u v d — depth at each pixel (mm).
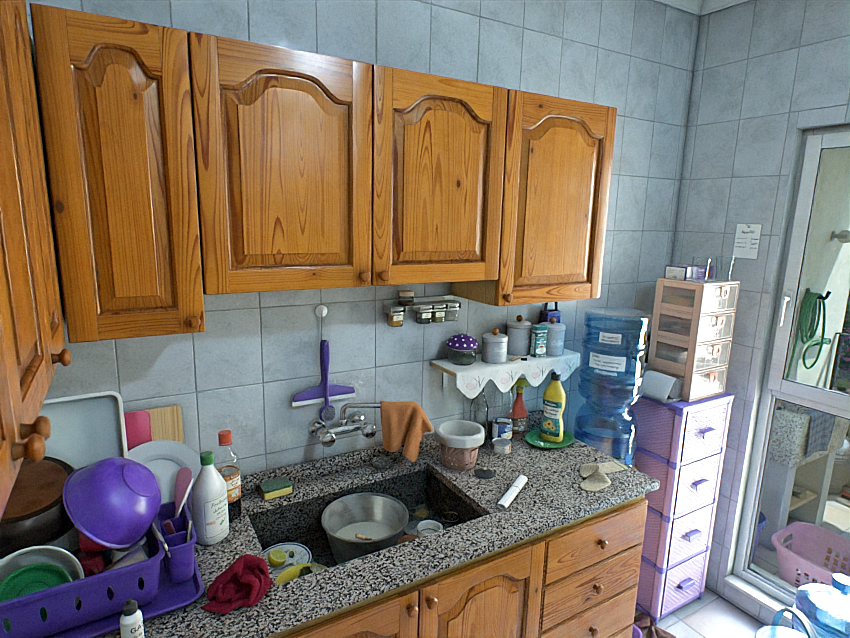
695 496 2338
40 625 1086
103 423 1399
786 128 2155
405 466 1926
